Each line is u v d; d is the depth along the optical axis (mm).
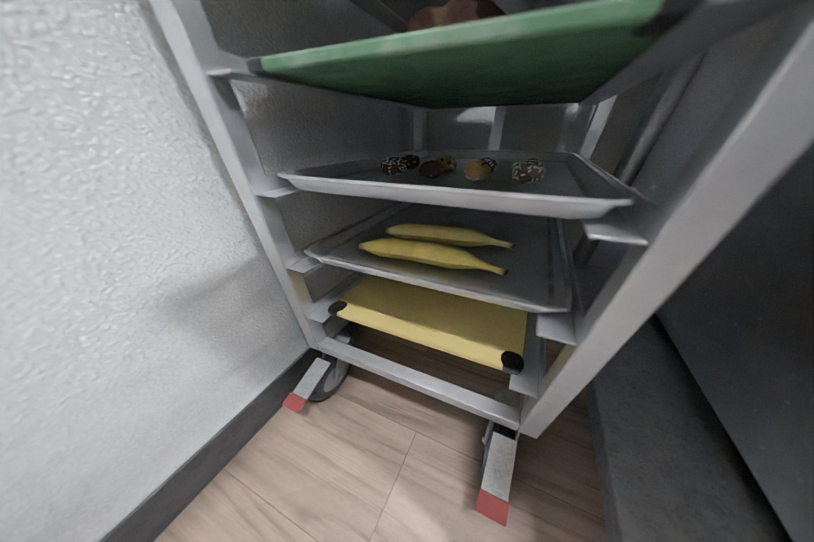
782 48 97
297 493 372
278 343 440
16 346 193
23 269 186
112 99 202
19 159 173
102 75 195
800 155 296
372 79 243
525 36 135
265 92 307
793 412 234
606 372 375
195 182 268
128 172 221
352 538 331
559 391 255
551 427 453
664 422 310
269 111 318
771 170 110
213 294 316
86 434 243
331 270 520
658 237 143
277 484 382
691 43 139
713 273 369
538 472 393
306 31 334
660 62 177
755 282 304
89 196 205
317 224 448
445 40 149
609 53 166
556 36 135
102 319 232
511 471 322
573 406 487
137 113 217
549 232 445
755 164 111
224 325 341
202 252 292
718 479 260
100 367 239
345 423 461
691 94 469
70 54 180
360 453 418
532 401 303
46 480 227
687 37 130
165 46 221
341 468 399
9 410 198
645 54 158
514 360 317
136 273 244
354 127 467
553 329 232
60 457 231
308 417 471
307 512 353
